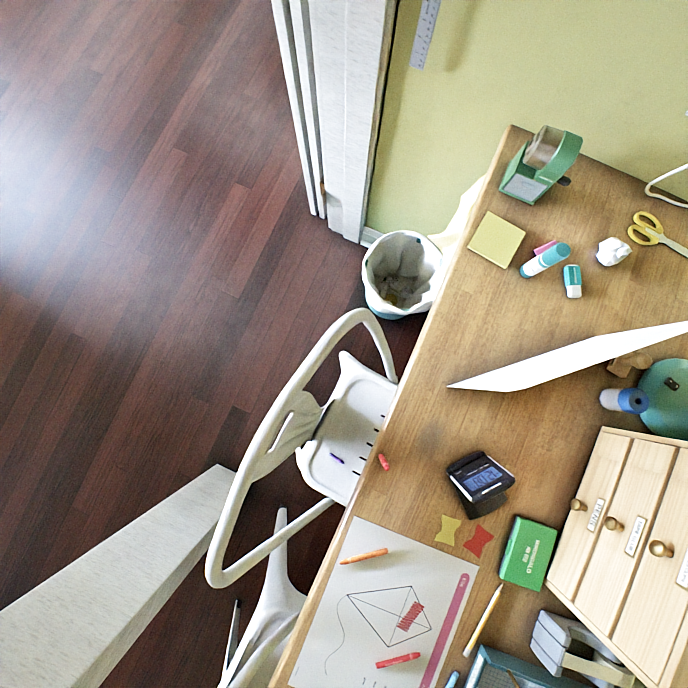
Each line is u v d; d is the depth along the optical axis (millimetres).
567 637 444
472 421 533
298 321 1320
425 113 659
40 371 1293
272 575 885
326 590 502
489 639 494
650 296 559
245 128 1420
